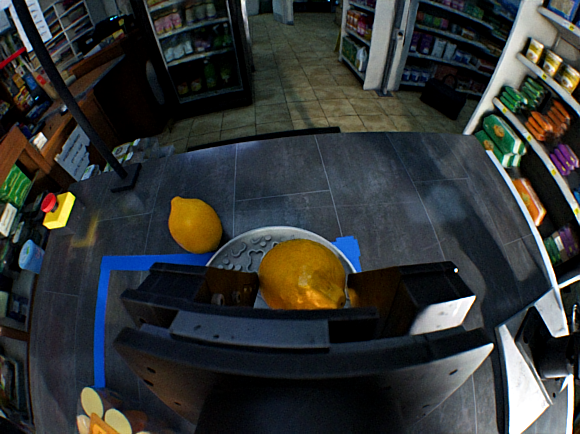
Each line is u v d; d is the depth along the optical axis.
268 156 0.373
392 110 1.887
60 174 0.682
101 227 0.312
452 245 0.274
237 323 0.050
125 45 1.087
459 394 0.165
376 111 1.869
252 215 0.313
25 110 1.124
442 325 0.059
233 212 0.317
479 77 2.024
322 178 0.343
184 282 0.069
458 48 1.689
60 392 0.149
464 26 1.385
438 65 1.803
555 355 0.111
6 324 0.351
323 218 0.307
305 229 0.299
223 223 0.308
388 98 2.009
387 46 1.647
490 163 0.361
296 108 1.900
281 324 0.050
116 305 0.243
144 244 0.294
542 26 0.302
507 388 0.141
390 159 0.362
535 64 0.419
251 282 0.139
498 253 0.258
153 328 0.051
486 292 0.231
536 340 0.158
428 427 0.150
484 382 0.164
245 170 0.358
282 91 2.084
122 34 1.007
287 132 1.709
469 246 0.270
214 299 0.075
